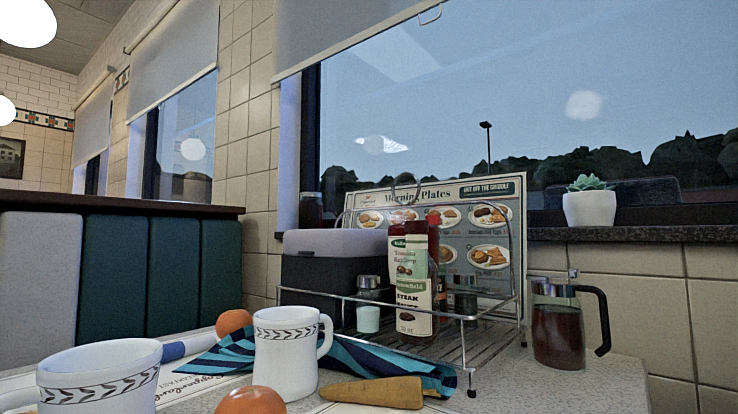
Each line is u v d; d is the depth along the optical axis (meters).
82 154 3.117
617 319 0.555
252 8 1.394
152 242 0.996
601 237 0.564
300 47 1.125
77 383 0.235
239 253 1.207
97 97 2.915
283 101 1.219
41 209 0.848
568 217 0.627
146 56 2.151
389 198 0.788
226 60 1.500
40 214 0.815
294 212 1.226
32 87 3.378
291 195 1.220
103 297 0.885
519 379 0.437
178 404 0.372
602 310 0.444
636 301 0.541
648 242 0.538
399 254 0.538
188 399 0.383
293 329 0.383
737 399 0.465
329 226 1.136
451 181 0.693
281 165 1.193
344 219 0.872
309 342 0.397
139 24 2.374
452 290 0.605
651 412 0.356
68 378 0.234
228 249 1.176
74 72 3.600
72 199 0.851
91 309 0.863
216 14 1.551
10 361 0.742
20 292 0.767
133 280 0.943
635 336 0.539
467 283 0.538
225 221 1.188
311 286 0.580
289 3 1.186
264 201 1.227
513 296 0.515
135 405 0.259
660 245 0.528
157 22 2.027
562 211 0.700
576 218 0.609
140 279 0.956
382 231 0.630
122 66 2.568
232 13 1.498
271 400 0.285
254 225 1.256
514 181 0.609
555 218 0.707
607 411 0.357
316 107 1.292
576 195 0.607
